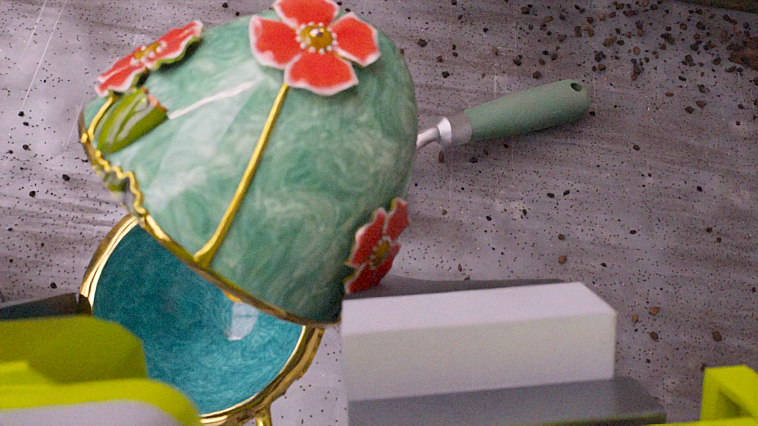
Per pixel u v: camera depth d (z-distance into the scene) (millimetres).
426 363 69
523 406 66
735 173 416
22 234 345
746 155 423
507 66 430
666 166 412
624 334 361
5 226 346
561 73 433
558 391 69
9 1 405
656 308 365
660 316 368
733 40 463
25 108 376
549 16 448
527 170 398
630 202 397
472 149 400
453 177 390
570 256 377
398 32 431
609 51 446
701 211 401
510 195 390
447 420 65
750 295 381
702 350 363
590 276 374
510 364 70
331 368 335
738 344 367
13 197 353
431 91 414
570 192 395
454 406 67
